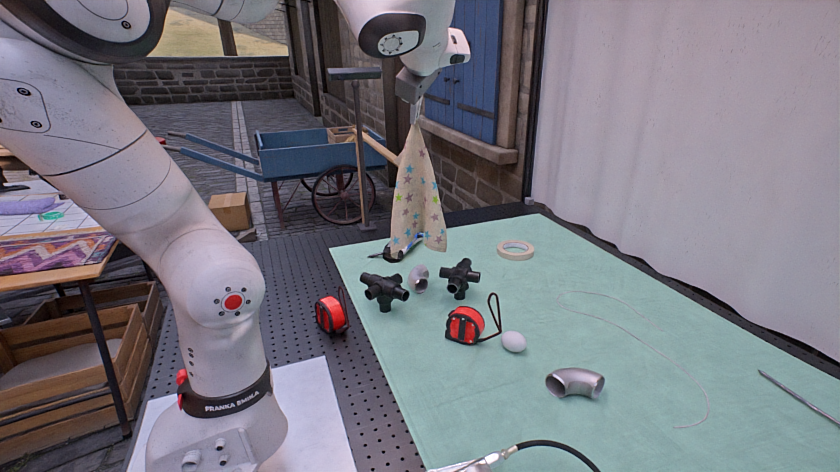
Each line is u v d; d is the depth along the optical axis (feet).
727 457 2.536
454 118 9.432
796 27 3.225
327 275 4.397
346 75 4.655
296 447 2.537
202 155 11.283
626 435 2.645
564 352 3.312
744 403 2.885
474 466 2.228
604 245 4.963
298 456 2.484
